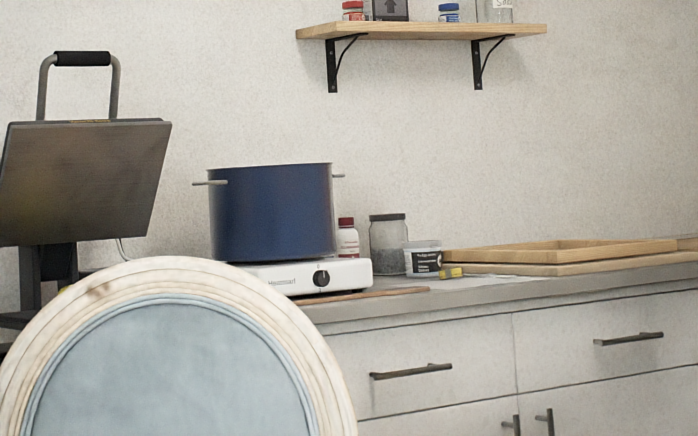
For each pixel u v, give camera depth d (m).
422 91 3.377
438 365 2.580
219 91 3.084
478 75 3.467
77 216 2.573
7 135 2.458
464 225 3.391
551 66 3.604
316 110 3.211
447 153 3.392
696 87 3.875
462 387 2.653
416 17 3.396
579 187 3.601
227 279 1.829
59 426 1.740
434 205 3.351
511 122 3.510
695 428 2.958
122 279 1.815
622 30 3.754
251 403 1.765
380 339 2.570
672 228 3.757
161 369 1.766
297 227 2.673
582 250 2.907
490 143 3.466
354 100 3.269
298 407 1.783
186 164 3.018
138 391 1.754
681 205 3.785
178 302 1.812
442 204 3.364
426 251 3.014
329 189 2.748
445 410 2.626
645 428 2.883
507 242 3.454
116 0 2.981
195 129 3.041
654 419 2.900
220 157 3.064
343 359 2.523
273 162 3.133
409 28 3.178
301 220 2.678
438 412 2.617
